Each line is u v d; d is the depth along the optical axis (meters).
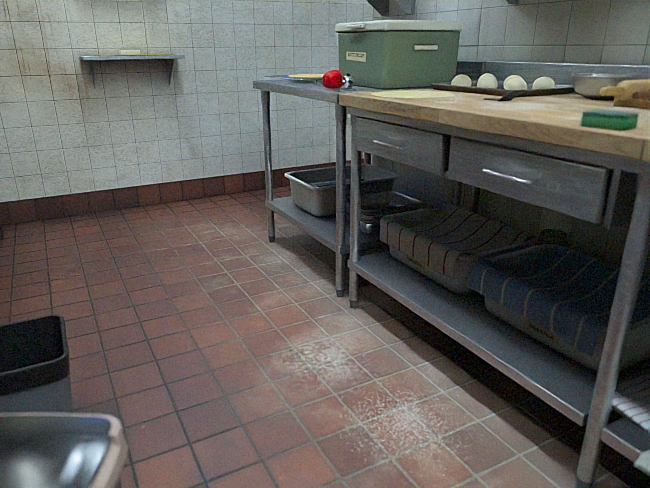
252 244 2.993
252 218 3.444
